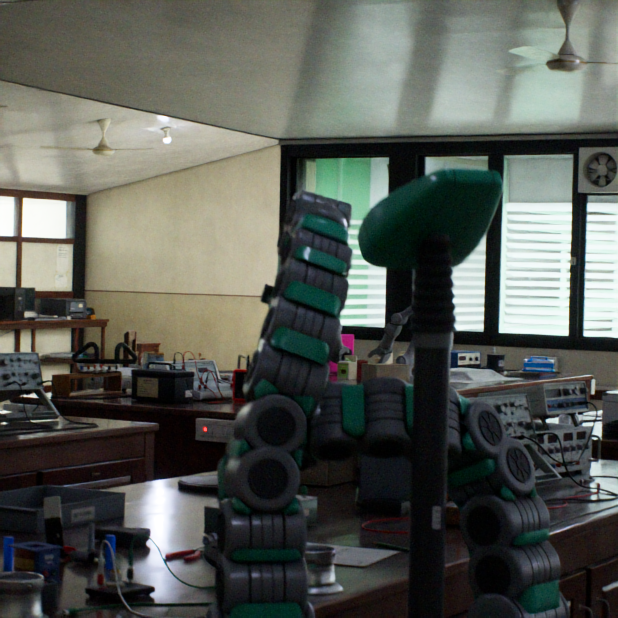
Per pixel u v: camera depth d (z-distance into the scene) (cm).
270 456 243.5
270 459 243.2
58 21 1020.8
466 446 257.7
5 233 2434.2
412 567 244.3
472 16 918.7
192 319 1911.0
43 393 657.6
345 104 1124.5
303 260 257.7
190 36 1017.8
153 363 757.2
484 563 260.4
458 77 1032.8
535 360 1011.5
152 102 1180.9
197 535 380.3
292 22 967.3
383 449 255.0
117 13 991.0
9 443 573.9
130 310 1954.1
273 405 244.7
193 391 752.9
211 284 1897.6
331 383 257.4
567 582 408.6
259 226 1865.2
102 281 1973.9
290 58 1037.0
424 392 242.8
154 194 1935.6
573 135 1125.1
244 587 241.4
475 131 1151.1
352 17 945.4
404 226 239.8
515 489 261.0
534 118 1101.5
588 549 423.6
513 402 484.7
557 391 509.2
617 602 438.5
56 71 1132.2
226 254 1887.2
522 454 264.9
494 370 1046.0
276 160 1853.4
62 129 1602.8
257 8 950.3
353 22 953.8
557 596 263.1
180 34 1016.3
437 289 242.3
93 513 395.2
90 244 1982.1
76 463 608.6
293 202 281.6
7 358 646.6
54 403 752.0
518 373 998.5
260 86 1106.9
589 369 1124.3
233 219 1882.1
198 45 1034.0
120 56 1078.3
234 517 242.6
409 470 431.9
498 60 989.7
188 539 374.4
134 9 979.6
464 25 935.2
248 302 1873.3
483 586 260.3
